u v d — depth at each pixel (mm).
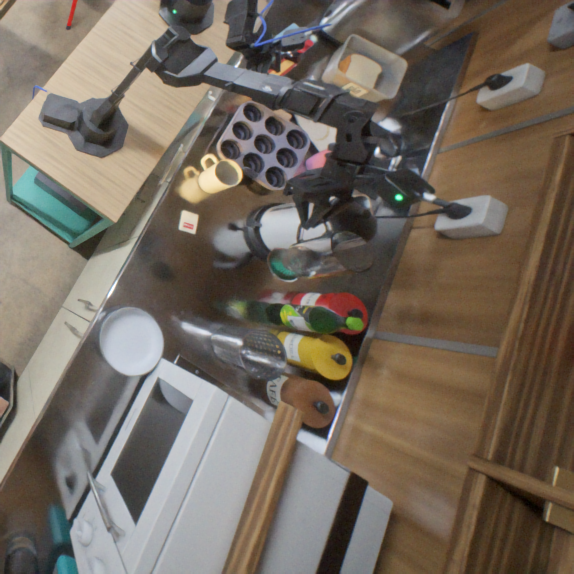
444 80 1020
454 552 393
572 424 422
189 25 1168
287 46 783
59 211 1707
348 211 730
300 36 770
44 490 777
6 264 1782
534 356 440
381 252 884
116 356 844
